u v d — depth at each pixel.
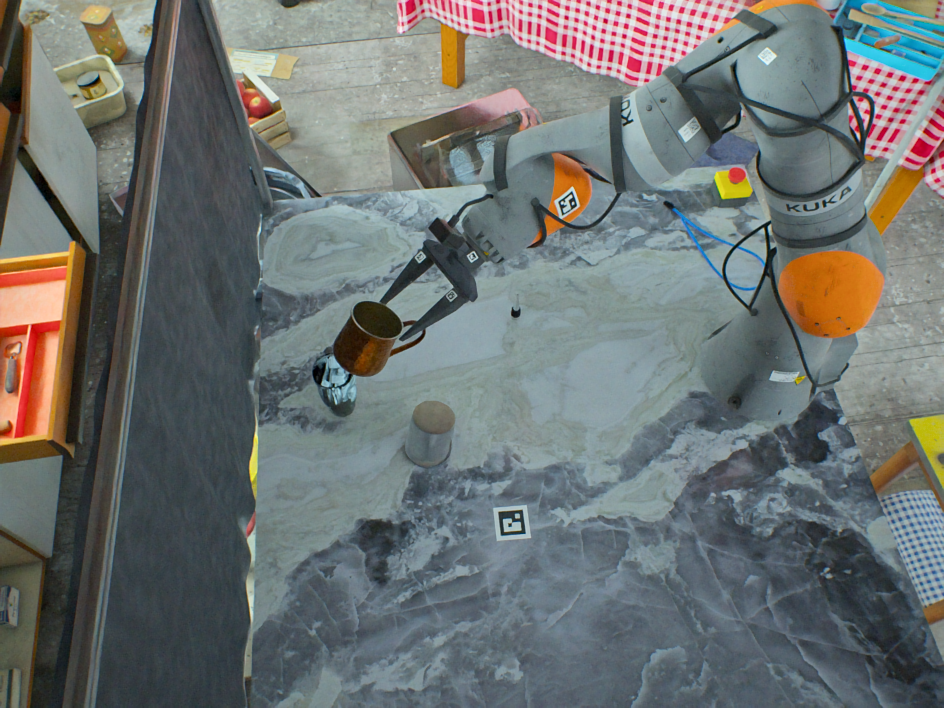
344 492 1.477
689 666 1.321
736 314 1.691
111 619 0.792
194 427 1.147
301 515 1.453
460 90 3.325
